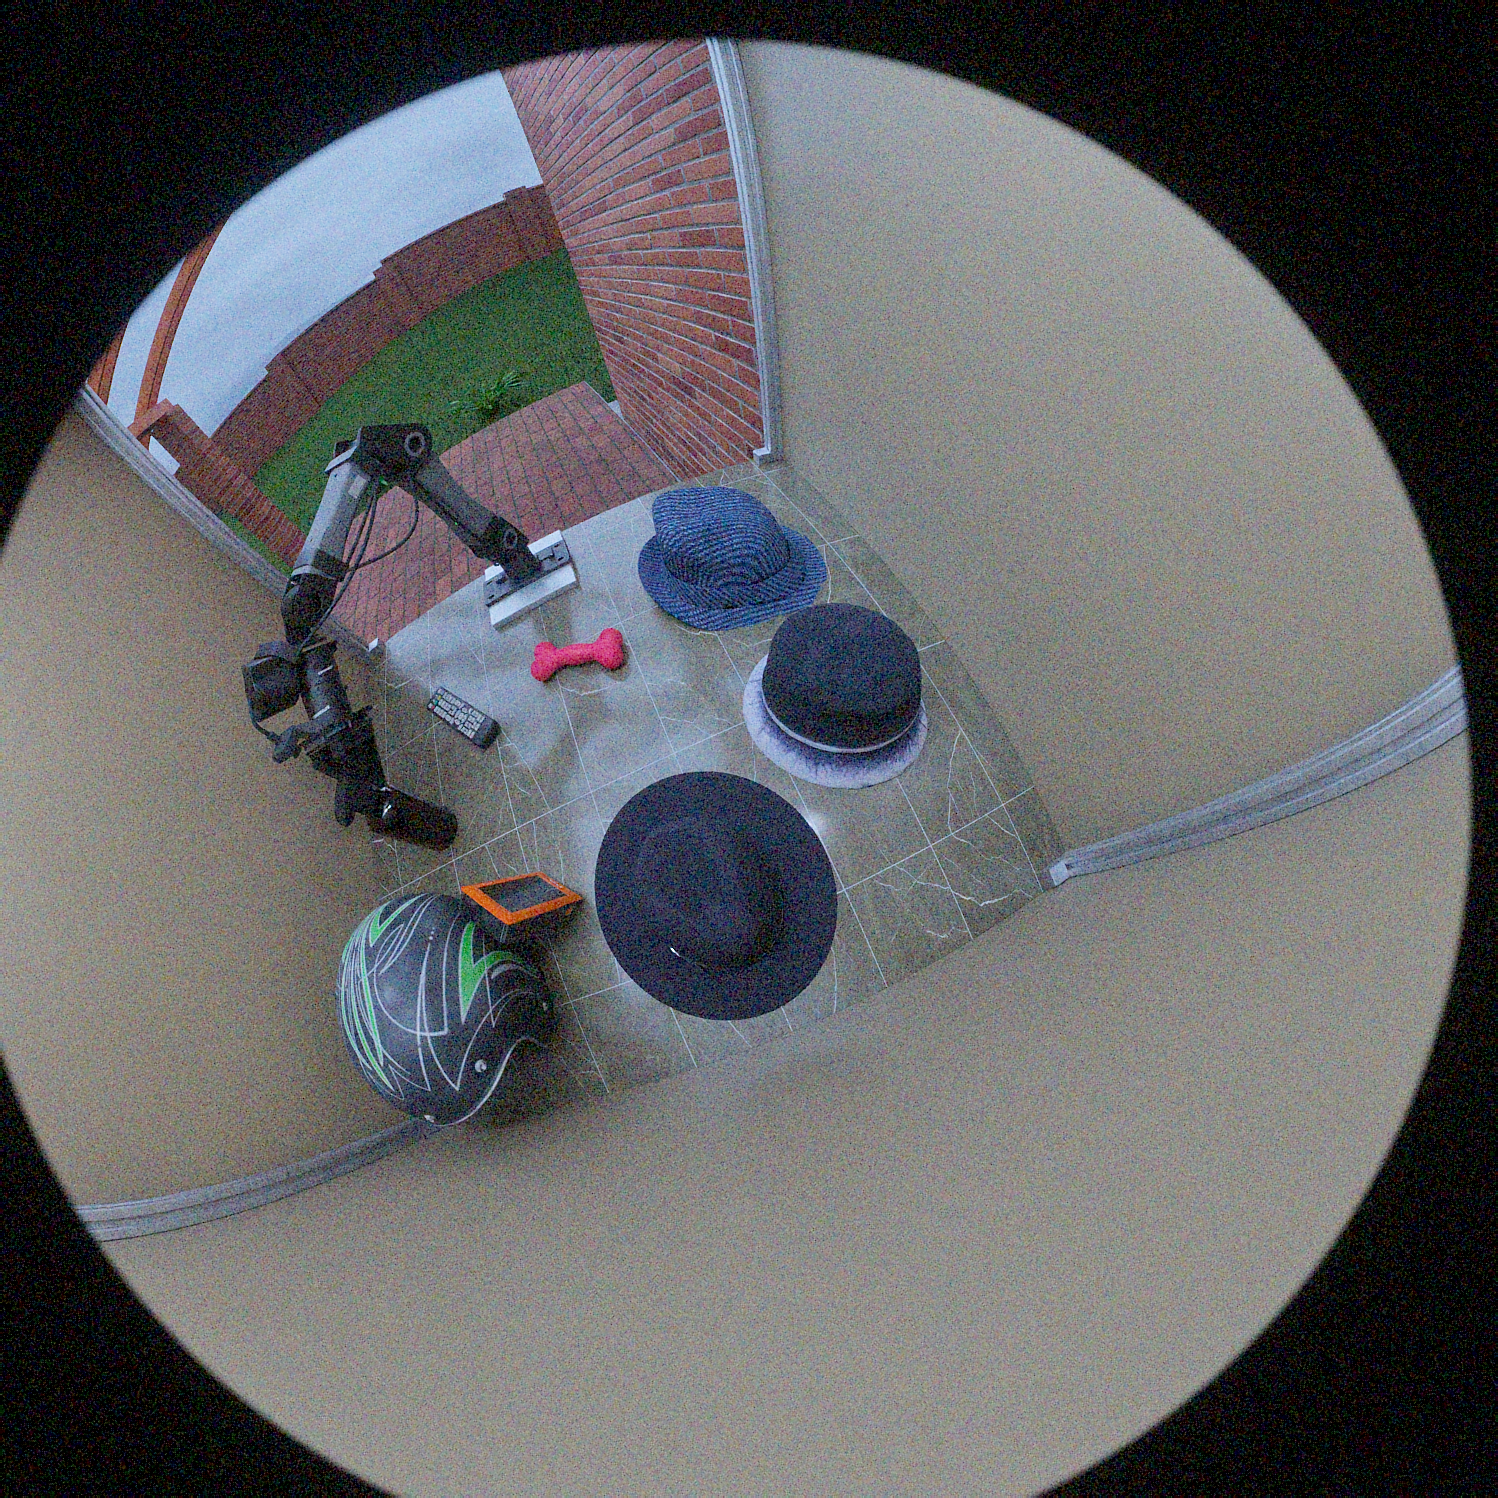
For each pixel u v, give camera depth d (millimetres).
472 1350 59
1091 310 90
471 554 2005
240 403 1996
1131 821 355
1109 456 188
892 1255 94
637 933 548
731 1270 116
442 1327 70
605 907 565
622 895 564
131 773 181
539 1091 511
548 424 2380
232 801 358
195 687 302
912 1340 50
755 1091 344
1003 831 523
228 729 368
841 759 532
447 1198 226
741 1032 506
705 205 329
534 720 661
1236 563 125
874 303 276
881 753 524
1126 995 163
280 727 485
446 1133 441
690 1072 487
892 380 364
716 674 637
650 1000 530
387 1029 303
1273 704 135
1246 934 106
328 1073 357
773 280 363
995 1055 206
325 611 357
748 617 654
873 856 542
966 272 151
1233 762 194
